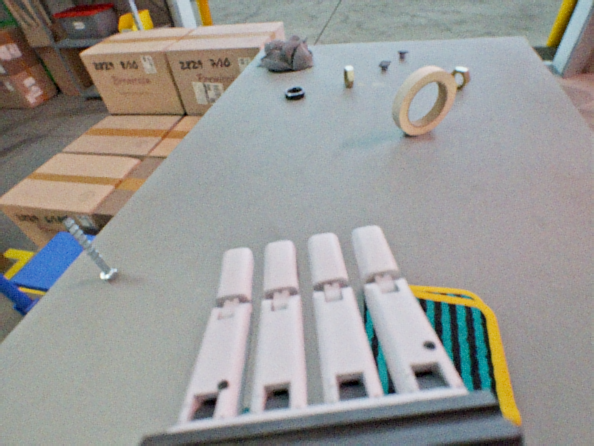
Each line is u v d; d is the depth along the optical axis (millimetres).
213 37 1515
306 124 686
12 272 1608
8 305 1465
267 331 109
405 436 59
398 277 129
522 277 376
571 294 355
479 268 391
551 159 518
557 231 417
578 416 277
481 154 547
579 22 2264
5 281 908
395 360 91
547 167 506
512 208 453
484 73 764
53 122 2859
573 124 579
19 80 2985
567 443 265
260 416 74
